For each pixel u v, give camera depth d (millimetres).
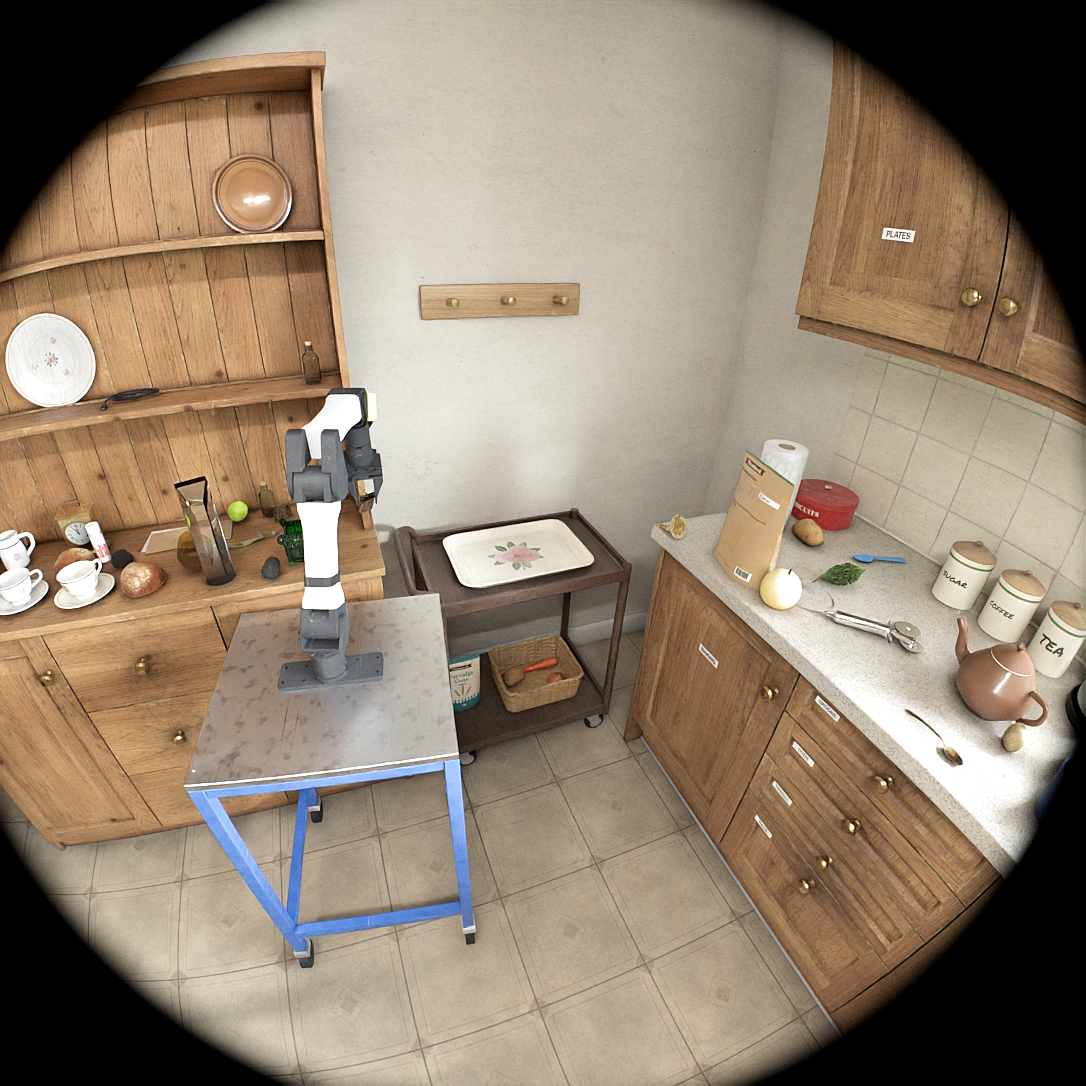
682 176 1443
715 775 1356
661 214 1483
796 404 1617
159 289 1125
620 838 1540
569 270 1481
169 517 1397
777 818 1131
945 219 810
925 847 767
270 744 854
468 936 1240
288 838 1501
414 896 1376
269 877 1392
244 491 1440
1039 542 991
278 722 895
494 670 1837
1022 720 745
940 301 870
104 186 970
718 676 1282
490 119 1214
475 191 1292
